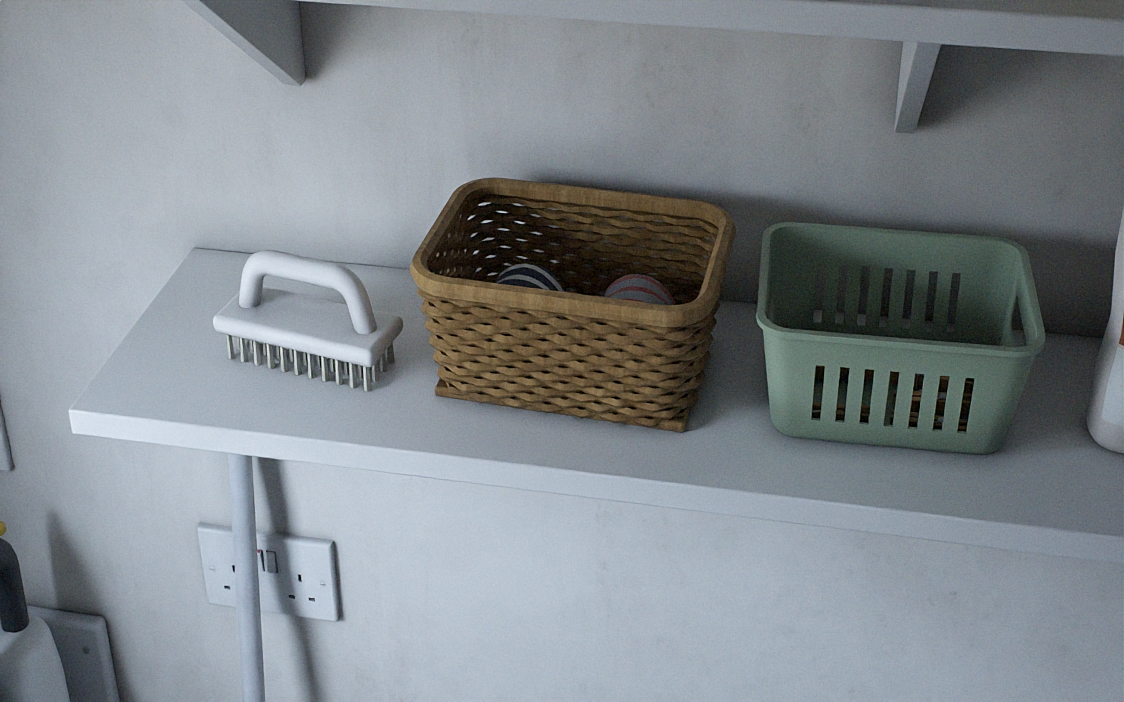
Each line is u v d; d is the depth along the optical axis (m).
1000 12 0.893
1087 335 1.244
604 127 1.249
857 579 1.399
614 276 1.247
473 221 1.247
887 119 1.196
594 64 1.226
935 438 1.105
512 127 1.266
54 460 1.534
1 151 1.380
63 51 1.320
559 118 1.253
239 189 1.347
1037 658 1.398
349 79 1.276
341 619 1.552
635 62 1.218
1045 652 1.393
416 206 1.318
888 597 1.401
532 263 1.264
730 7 0.924
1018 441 1.126
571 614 1.487
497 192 1.246
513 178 1.287
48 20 1.310
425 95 1.269
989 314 1.194
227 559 1.535
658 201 1.215
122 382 1.204
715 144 1.235
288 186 1.335
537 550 1.460
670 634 1.473
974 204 1.213
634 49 1.213
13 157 1.380
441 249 1.189
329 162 1.316
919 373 1.075
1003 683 1.418
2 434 1.524
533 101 1.251
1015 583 1.366
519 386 1.152
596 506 1.422
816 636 1.438
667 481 1.092
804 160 1.226
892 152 1.208
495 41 1.234
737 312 1.279
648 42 1.208
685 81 1.216
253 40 1.161
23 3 1.307
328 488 1.478
